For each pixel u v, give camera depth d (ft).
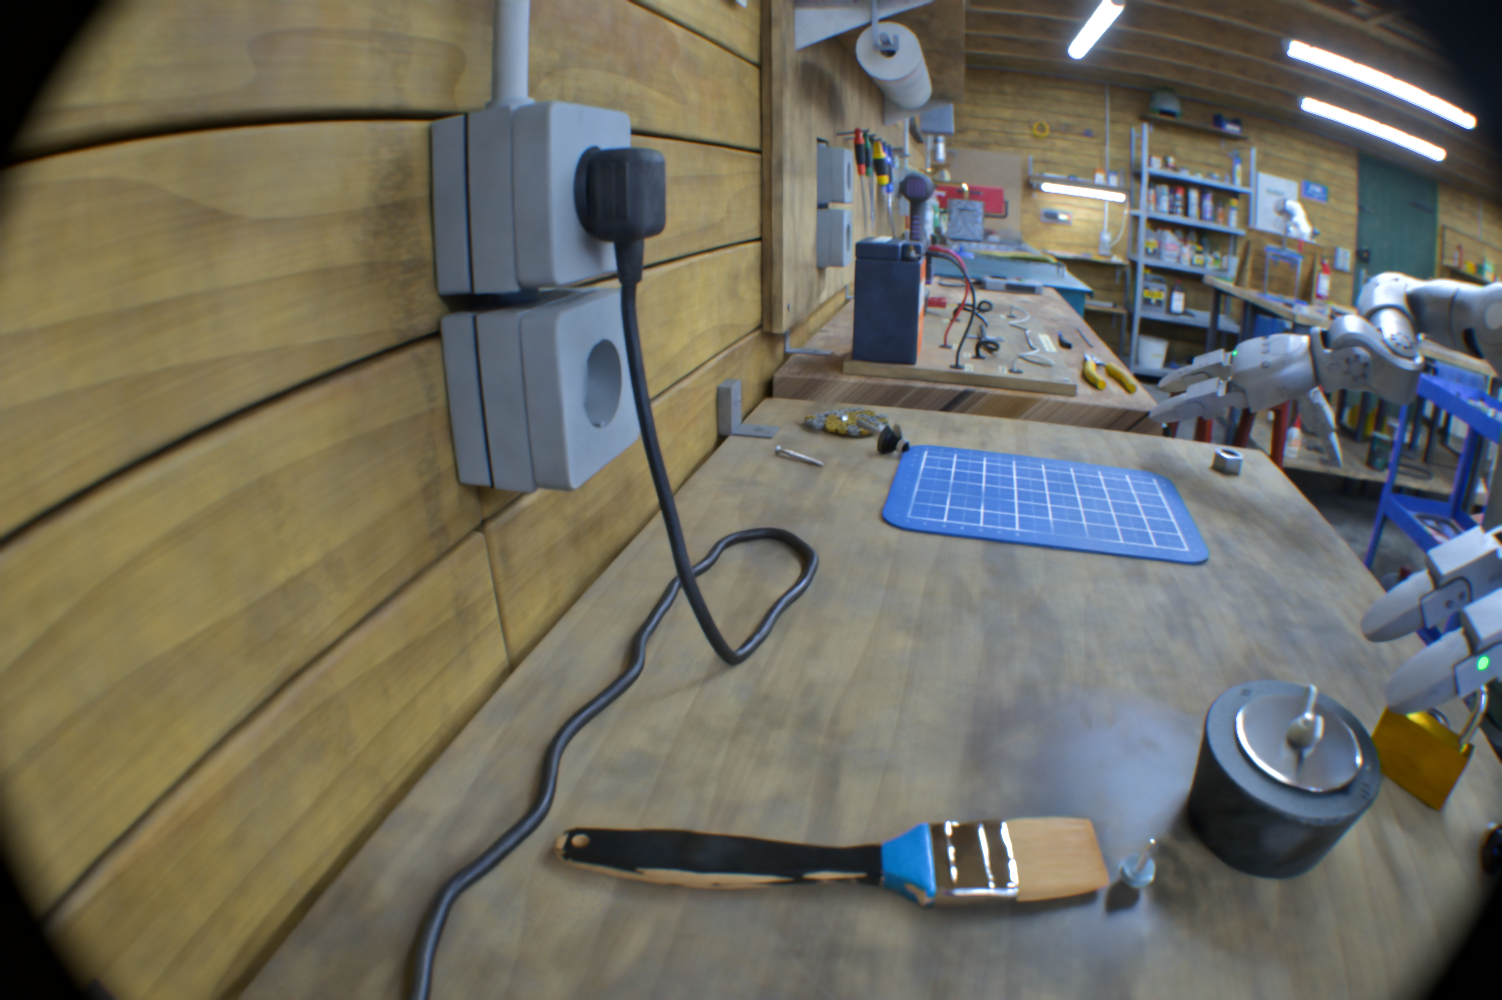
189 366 0.558
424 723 0.997
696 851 0.806
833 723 1.067
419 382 0.931
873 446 2.160
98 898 0.410
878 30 2.295
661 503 1.078
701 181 1.874
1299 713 0.787
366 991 0.597
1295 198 12.797
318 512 0.770
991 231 14.249
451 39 0.827
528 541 1.264
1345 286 13.530
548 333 0.914
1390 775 0.789
